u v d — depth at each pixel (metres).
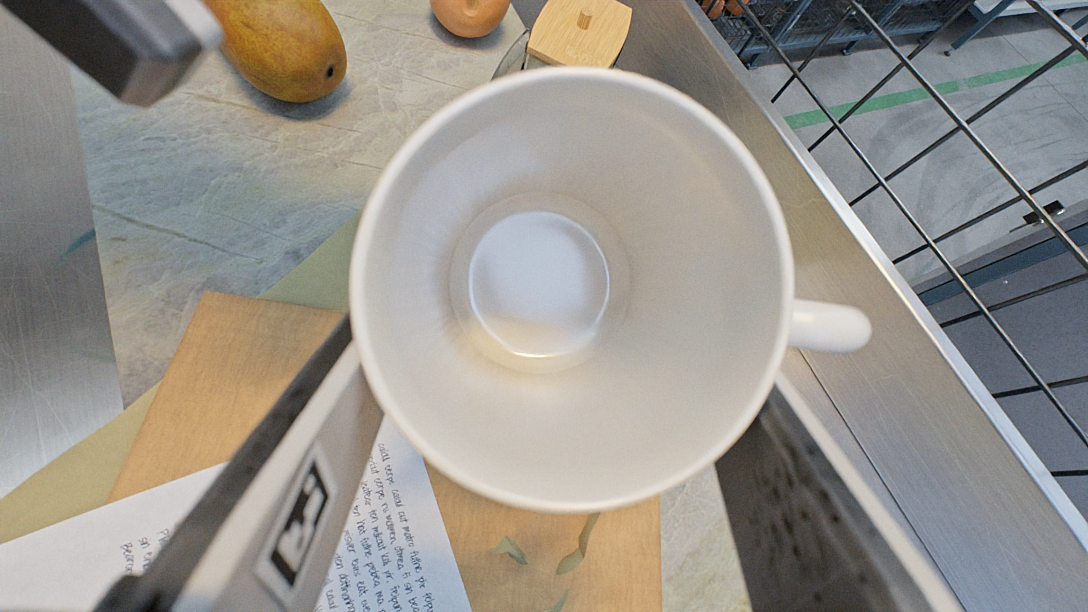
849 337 0.091
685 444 0.084
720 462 0.091
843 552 0.057
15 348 0.225
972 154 2.262
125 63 0.051
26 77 0.283
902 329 0.273
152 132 0.287
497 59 0.393
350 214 0.298
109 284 0.246
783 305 0.079
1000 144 2.373
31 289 0.237
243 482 0.051
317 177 0.303
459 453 0.079
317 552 0.065
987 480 0.257
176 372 0.233
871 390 0.303
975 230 2.002
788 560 0.067
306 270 0.275
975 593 0.283
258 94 0.319
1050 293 0.819
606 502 0.078
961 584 0.289
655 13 0.369
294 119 0.317
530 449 0.095
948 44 2.714
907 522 0.308
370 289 0.074
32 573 0.191
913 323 0.267
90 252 0.251
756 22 0.335
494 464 0.082
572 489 0.081
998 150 2.342
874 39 2.506
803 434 0.074
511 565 0.233
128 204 0.265
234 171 0.290
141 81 0.054
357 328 0.072
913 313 0.266
